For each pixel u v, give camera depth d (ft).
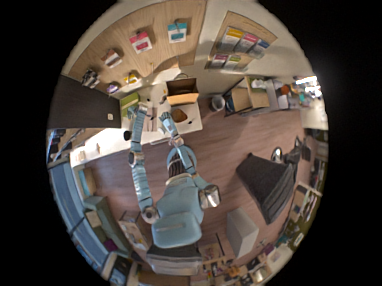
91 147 3.021
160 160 6.070
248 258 8.199
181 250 3.402
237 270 5.270
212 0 0.449
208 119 6.021
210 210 6.556
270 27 0.504
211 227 6.730
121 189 6.090
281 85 2.650
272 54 1.399
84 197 4.635
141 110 2.015
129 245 5.938
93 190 5.372
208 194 1.686
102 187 5.992
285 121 6.406
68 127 0.766
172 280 5.858
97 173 5.874
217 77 3.401
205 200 1.668
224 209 6.627
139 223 5.808
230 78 3.530
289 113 6.386
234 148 6.260
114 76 1.651
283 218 7.891
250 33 0.980
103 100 2.014
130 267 5.572
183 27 0.963
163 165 6.104
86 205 4.066
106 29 0.415
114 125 2.617
